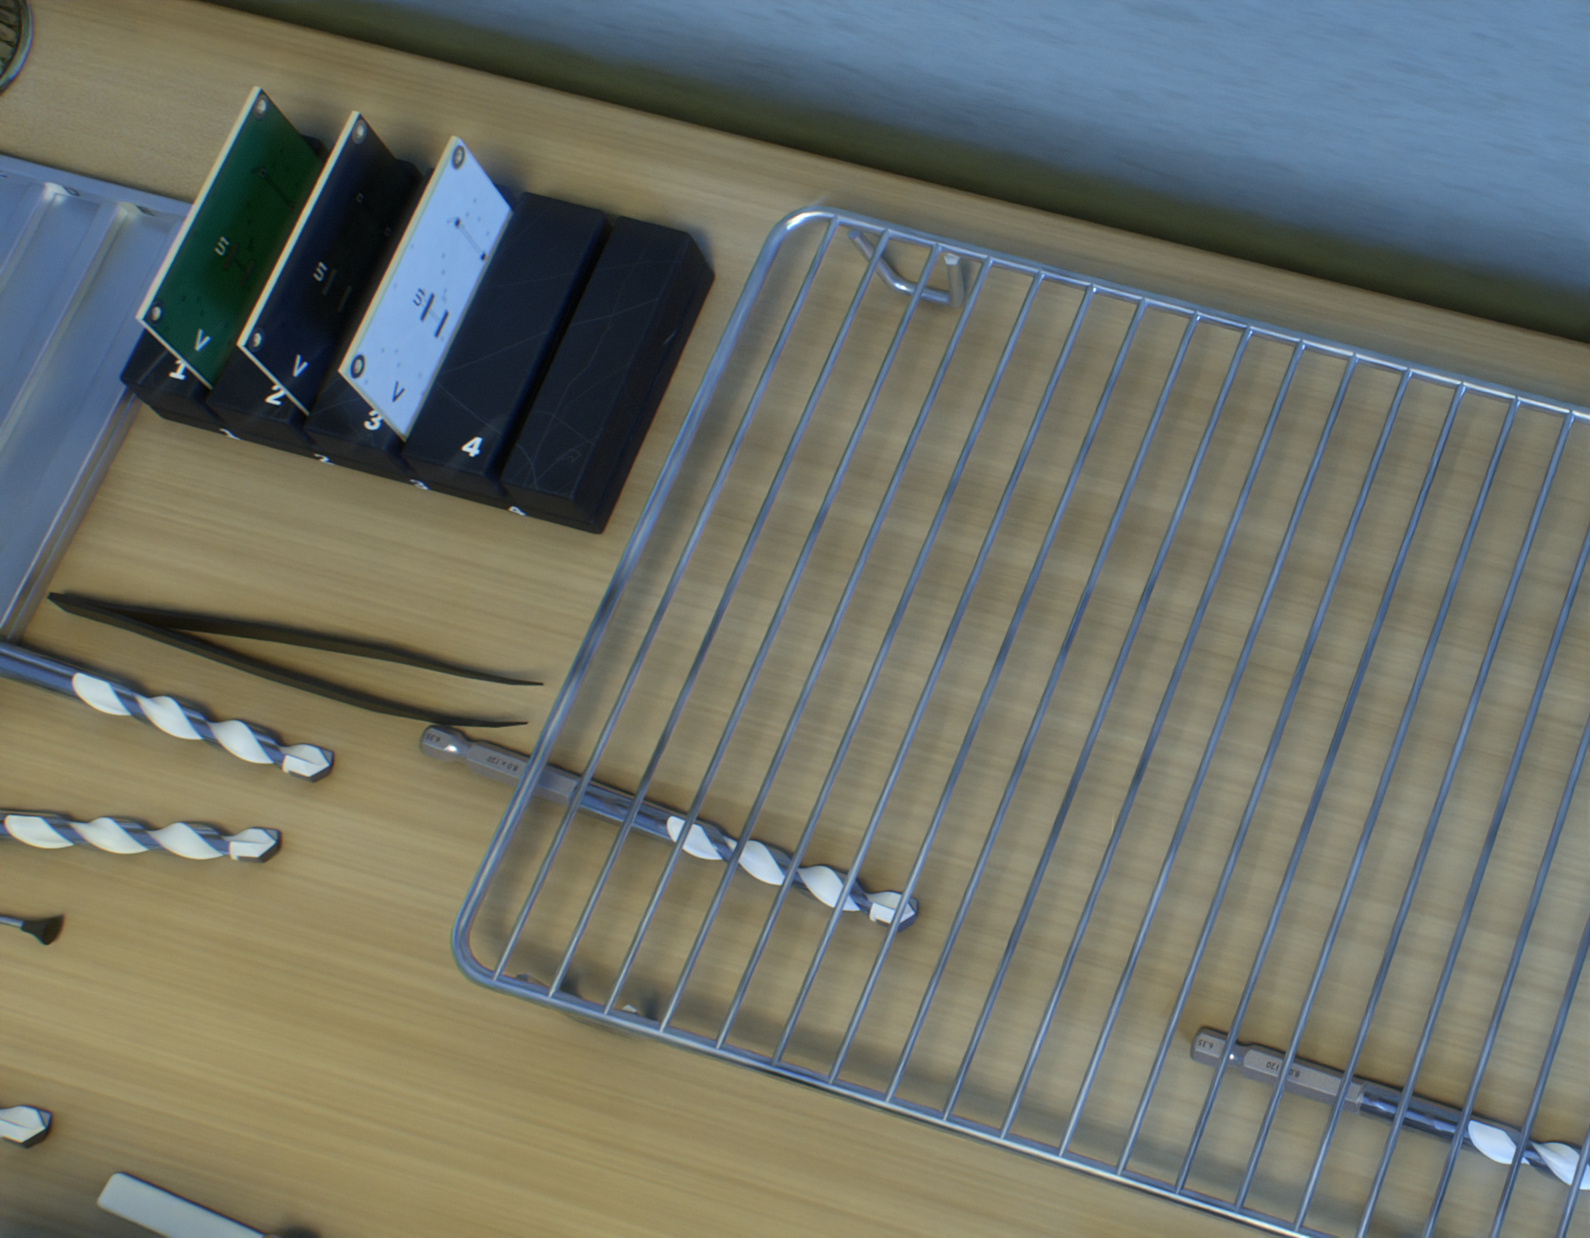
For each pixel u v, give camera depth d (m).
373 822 0.678
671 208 0.733
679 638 0.690
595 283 0.701
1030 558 0.692
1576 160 0.664
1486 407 0.699
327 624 0.697
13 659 0.682
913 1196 0.638
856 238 0.697
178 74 0.756
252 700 0.691
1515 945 0.620
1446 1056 0.642
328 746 0.685
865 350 0.715
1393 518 0.690
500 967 0.632
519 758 0.675
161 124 0.751
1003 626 0.686
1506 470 0.692
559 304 0.700
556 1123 0.649
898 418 0.708
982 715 0.646
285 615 0.698
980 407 0.674
